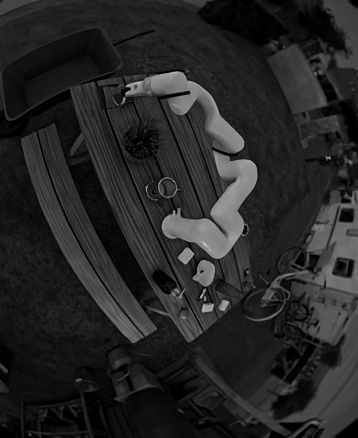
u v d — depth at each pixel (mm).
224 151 607
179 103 445
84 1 707
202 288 931
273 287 2277
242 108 2164
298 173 3258
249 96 2280
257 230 2373
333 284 2045
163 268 800
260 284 2567
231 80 2062
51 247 1121
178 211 787
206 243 540
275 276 2853
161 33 1426
